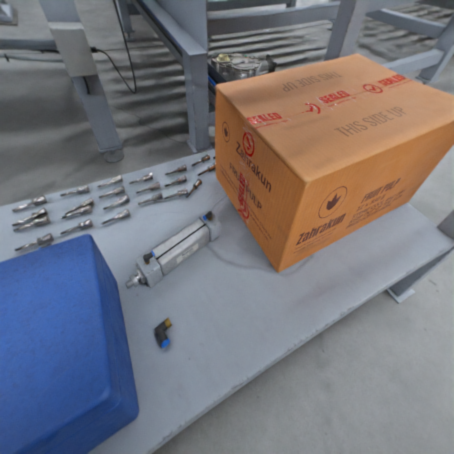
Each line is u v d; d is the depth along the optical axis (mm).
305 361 587
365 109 439
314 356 595
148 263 411
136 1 1611
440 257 570
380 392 561
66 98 1279
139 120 1200
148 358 366
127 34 1923
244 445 493
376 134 388
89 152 1026
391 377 581
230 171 519
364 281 463
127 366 327
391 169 418
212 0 1948
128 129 1147
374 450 504
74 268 312
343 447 502
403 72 1327
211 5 1947
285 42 2032
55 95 1288
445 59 1413
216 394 343
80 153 1019
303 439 504
